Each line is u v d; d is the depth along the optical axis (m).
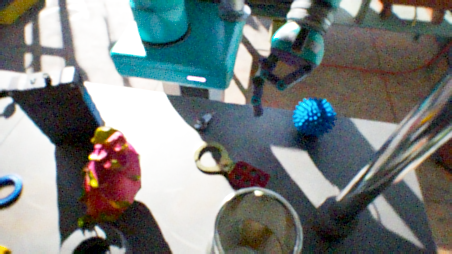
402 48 2.099
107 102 0.513
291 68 1.931
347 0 1.938
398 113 1.696
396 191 0.415
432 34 1.707
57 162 0.434
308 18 0.358
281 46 0.376
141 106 0.508
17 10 2.220
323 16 0.361
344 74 1.904
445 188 1.394
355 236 0.374
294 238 0.261
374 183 0.257
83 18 2.259
